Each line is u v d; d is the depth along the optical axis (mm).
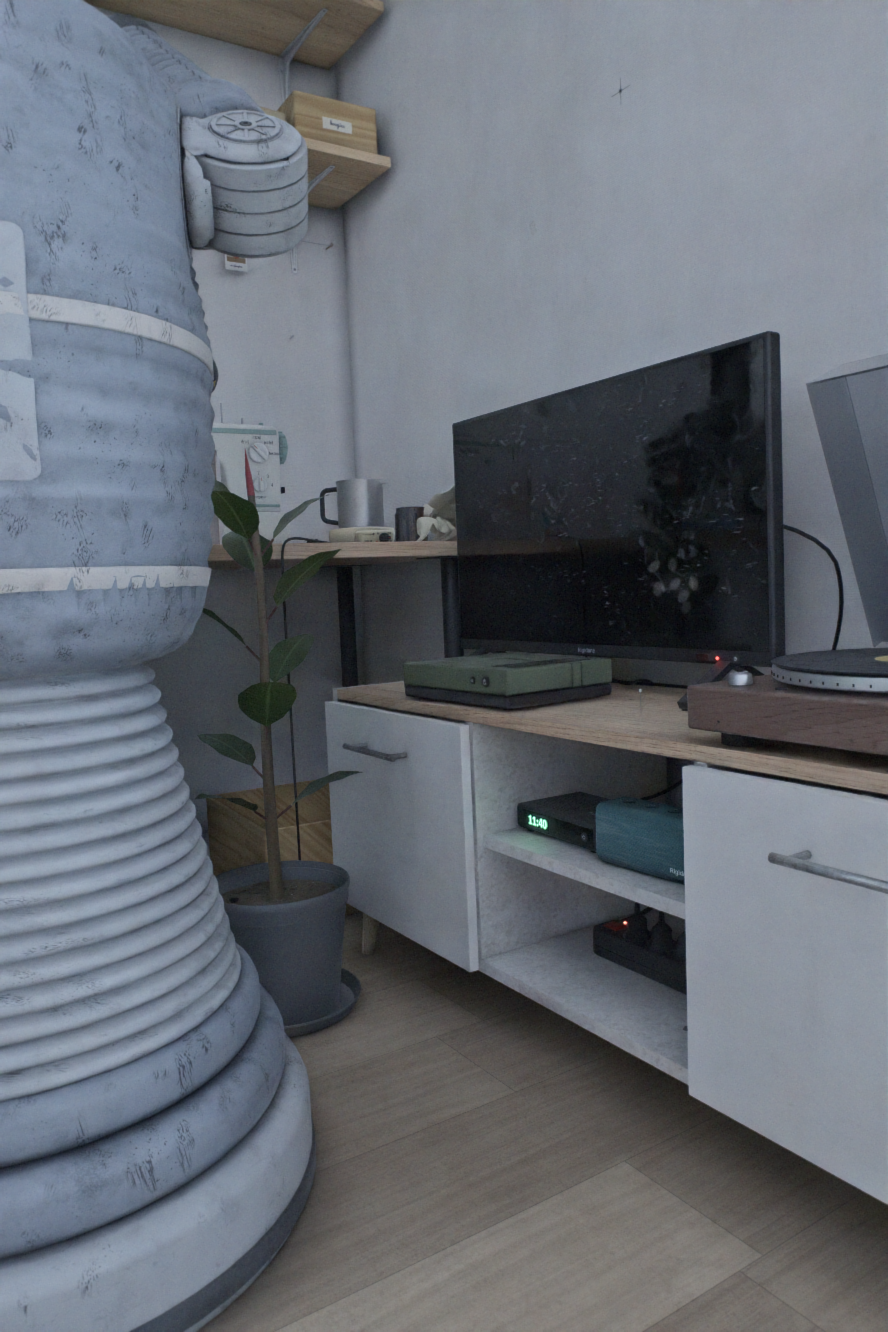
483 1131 1143
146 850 912
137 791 917
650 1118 1154
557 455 1545
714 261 1431
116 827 885
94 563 828
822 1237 932
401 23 2094
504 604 1697
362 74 2251
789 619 1371
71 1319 760
